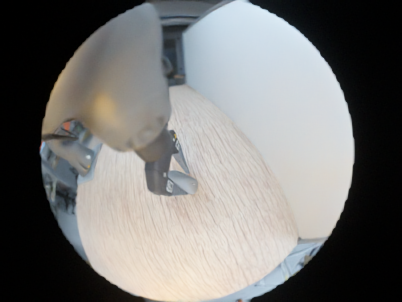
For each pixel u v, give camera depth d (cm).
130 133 5.9
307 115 11.0
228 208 25.4
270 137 29.5
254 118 34.9
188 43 50.4
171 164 35.7
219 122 50.9
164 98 7.2
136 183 30.4
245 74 27.2
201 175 32.9
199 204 26.8
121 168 34.1
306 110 10.8
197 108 61.0
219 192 28.9
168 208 25.8
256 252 12.9
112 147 6.2
